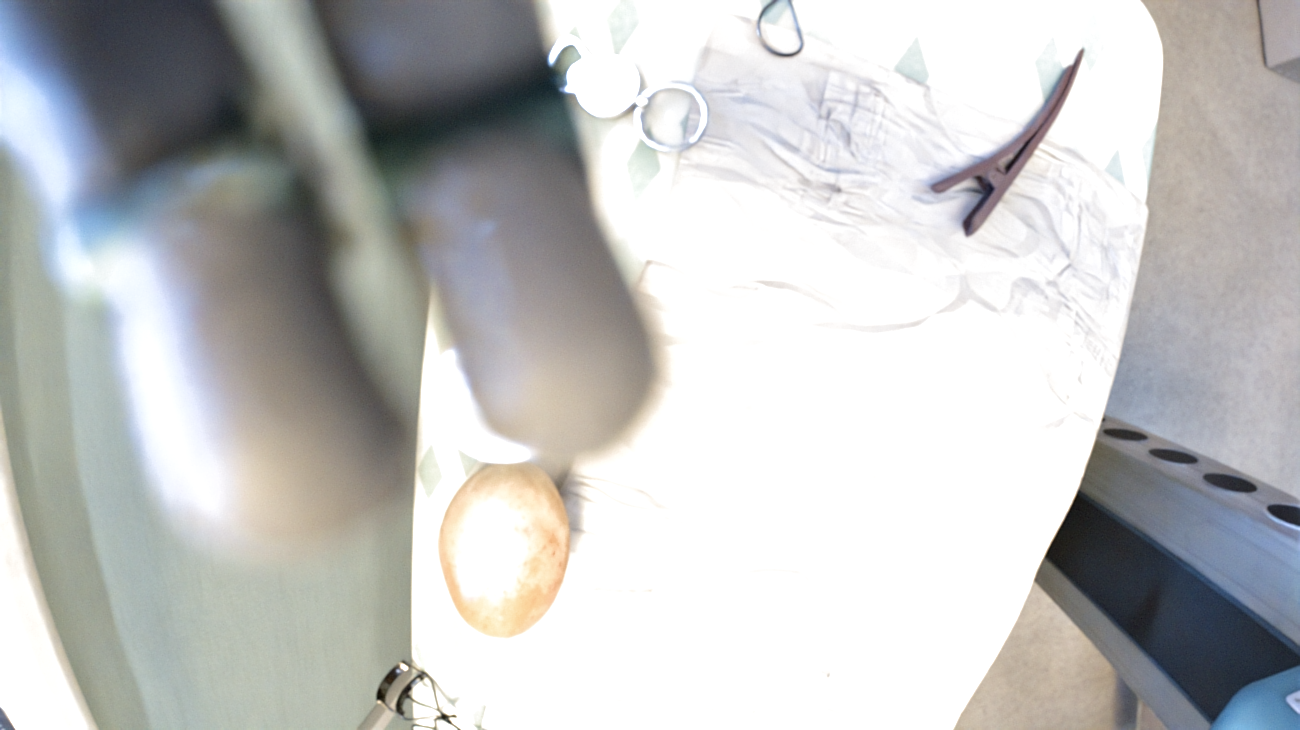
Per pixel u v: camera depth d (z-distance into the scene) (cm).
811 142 21.3
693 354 23.9
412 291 44.6
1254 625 27.8
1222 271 90.2
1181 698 34.5
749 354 23.5
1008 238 20.7
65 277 15.6
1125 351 98.8
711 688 27.5
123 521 20.1
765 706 27.3
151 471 21.7
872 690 26.1
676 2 21.0
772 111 21.2
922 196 21.0
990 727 122.6
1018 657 117.1
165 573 23.0
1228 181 85.6
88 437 17.8
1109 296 20.1
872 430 23.3
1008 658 117.6
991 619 23.8
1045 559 64.1
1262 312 89.4
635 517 26.0
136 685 20.5
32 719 13.9
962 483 23.1
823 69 20.5
